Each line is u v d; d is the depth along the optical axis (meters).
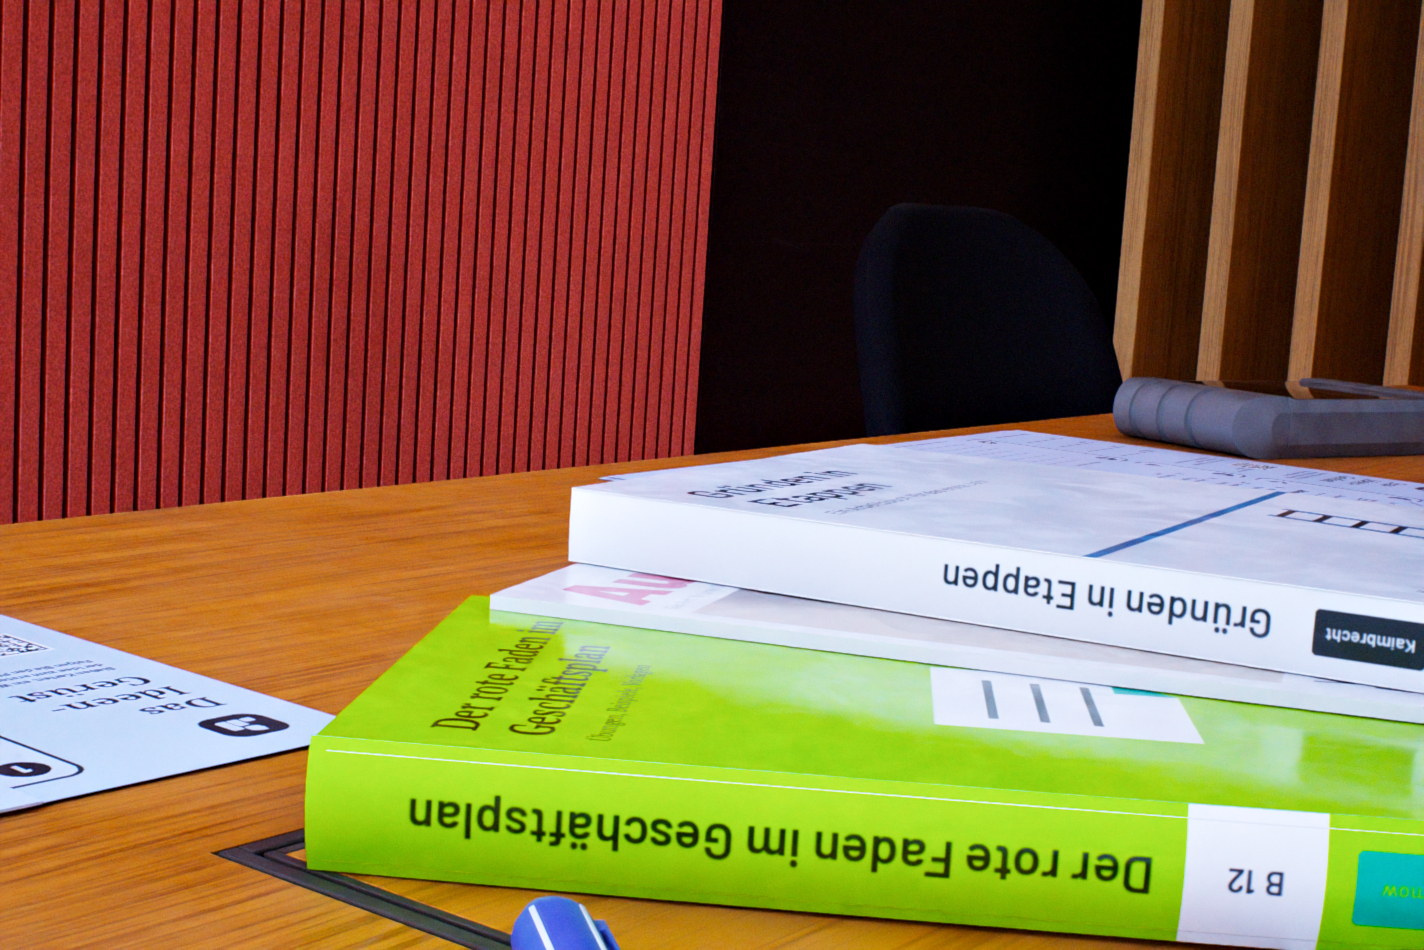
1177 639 0.503
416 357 2.348
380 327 2.296
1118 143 3.688
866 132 3.028
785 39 2.836
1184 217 3.610
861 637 0.505
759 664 0.487
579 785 0.396
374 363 2.296
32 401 1.945
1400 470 1.245
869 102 3.024
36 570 0.681
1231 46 3.369
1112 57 3.625
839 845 0.391
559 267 2.524
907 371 1.803
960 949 0.385
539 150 2.466
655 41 2.615
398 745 0.400
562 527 0.837
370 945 0.368
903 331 1.808
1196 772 0.410
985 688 0.475
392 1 2.244
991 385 1.959
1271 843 0.385
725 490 0.600
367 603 0.663
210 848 0.415
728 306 2.813
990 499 0.614
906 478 0.654
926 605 0.536
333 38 2.184
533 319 2.498
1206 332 3.433
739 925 0.390
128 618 0.619
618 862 0.396
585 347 2.583
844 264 3.028
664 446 2.740
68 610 0.624
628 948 0.374
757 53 2.789
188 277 2.077
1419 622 0.473
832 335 3.028
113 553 0.719
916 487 0.633
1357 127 3.353
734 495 0.591
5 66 1.873
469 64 2.355
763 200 2.845
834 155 2.970
